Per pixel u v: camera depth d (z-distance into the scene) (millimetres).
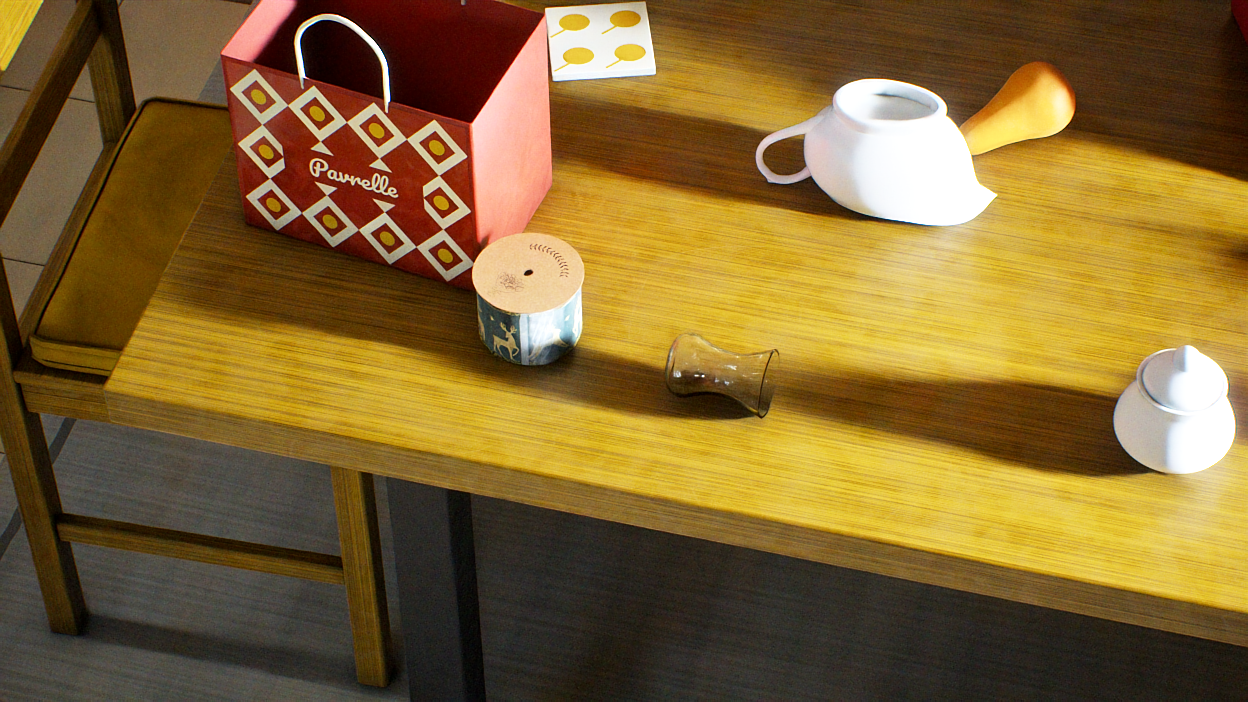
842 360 2392
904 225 2506
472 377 2383
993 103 2555
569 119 2609
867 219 2512
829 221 2511
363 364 2395
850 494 2288
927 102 2465
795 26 2699
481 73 2485
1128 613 2238
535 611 3165
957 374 2379
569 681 3097
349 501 2867
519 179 2457
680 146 2582
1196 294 2442
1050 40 2680
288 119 2393
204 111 3037
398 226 2432
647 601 3174
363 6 2487
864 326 2420
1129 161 2561
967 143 2549
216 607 3175
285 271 2474
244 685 3098
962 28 2694
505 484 2329
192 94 3793
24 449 2918
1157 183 2541
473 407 2359
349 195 2429
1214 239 2490
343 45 2533
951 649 3123
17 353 2835
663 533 3243
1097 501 2280
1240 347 2398
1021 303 2437
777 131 2506
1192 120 2599
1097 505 2277
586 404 2360
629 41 2672
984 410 2350
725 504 2282
